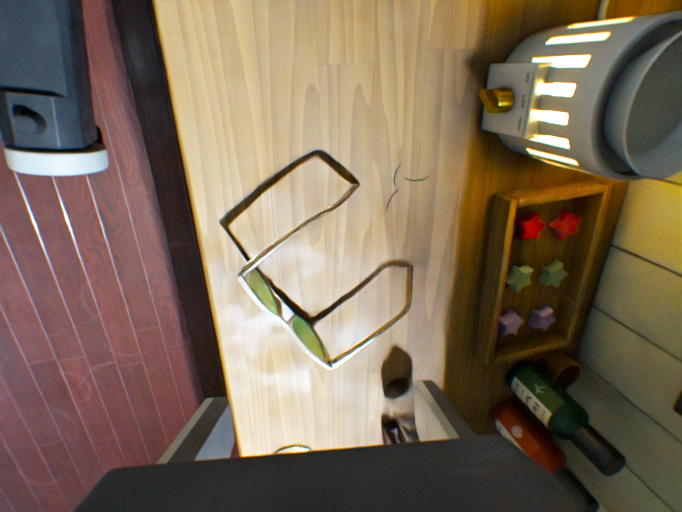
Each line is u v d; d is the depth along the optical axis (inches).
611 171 11.03
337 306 15.44
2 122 31.11
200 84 10.93
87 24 35.94
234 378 15.41
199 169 11.85
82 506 3.01
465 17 12.31
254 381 15.76
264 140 12.05
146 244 45.64
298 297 14.74
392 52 12.09
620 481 19.84
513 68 11.98
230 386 15.52
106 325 48.24
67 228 42.47
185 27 10.29
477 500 2.79
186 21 10.25
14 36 29.13
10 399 48.50
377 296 15.82
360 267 15.00
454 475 3.04
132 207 43.54
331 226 13.93
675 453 16.97
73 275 44.66
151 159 42.12
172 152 42.44
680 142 11.11
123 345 49.98
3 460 51.66
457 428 4.42
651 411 17.74
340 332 16.02
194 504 2.93
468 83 13.23
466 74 13.08
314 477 3.12
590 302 19.94
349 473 3.14
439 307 17.05
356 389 17.62
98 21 36.08
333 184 13.30
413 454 3.31
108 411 53.28
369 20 11.53
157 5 9.96
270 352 15.40
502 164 14.97
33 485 54.60
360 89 12.27
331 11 11.14
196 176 11.90
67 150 35.42
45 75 30.61
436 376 18.84
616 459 15.47
